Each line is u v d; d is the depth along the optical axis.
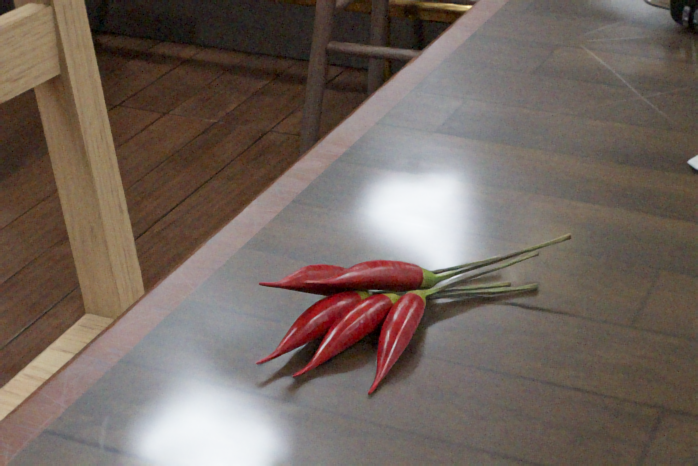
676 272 0.502
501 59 0.699
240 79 2.715
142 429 0.423
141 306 0.491
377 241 0.528
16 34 0.911
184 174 2.332
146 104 2.611
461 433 0.418
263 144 2.435
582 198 0.558
